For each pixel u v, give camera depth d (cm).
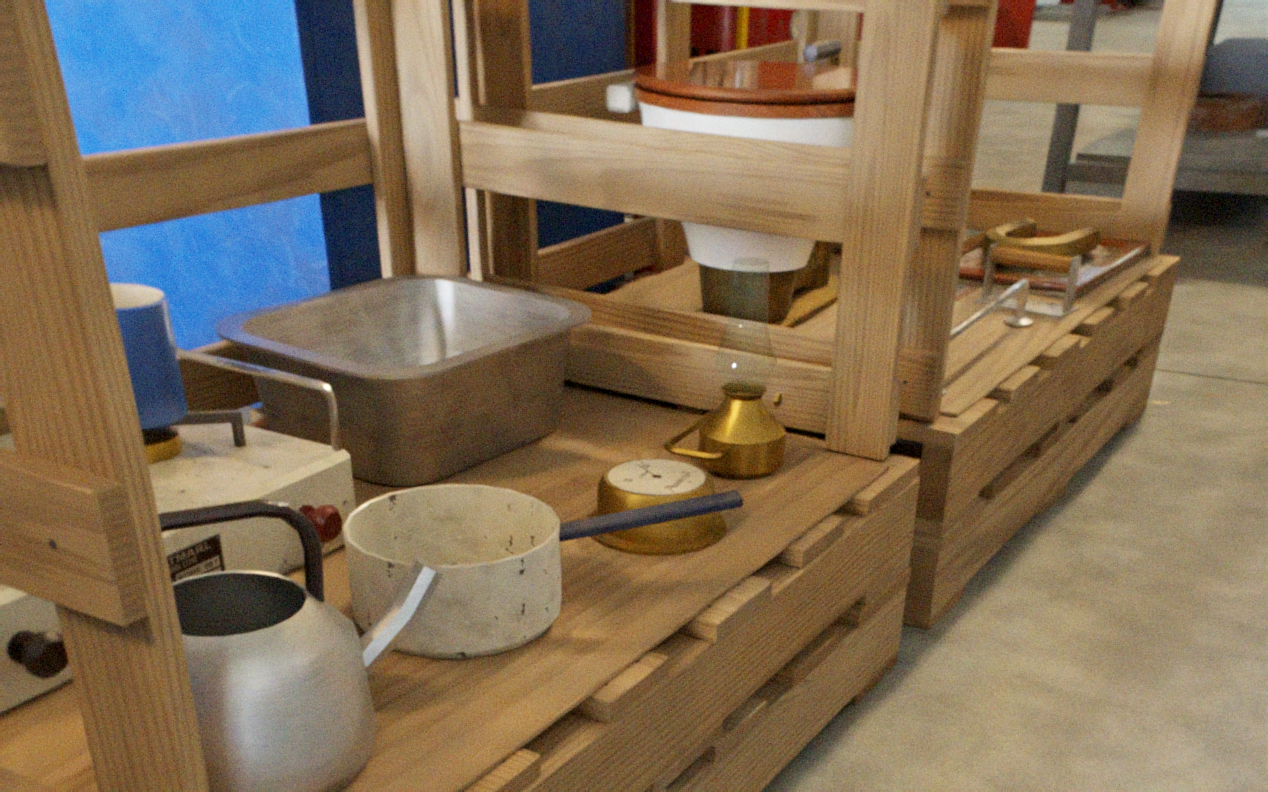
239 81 166.8
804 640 135.1
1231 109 394.4
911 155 135.0
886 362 144.9
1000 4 720.8
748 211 147.5
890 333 143.3
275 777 87.4
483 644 107.4
